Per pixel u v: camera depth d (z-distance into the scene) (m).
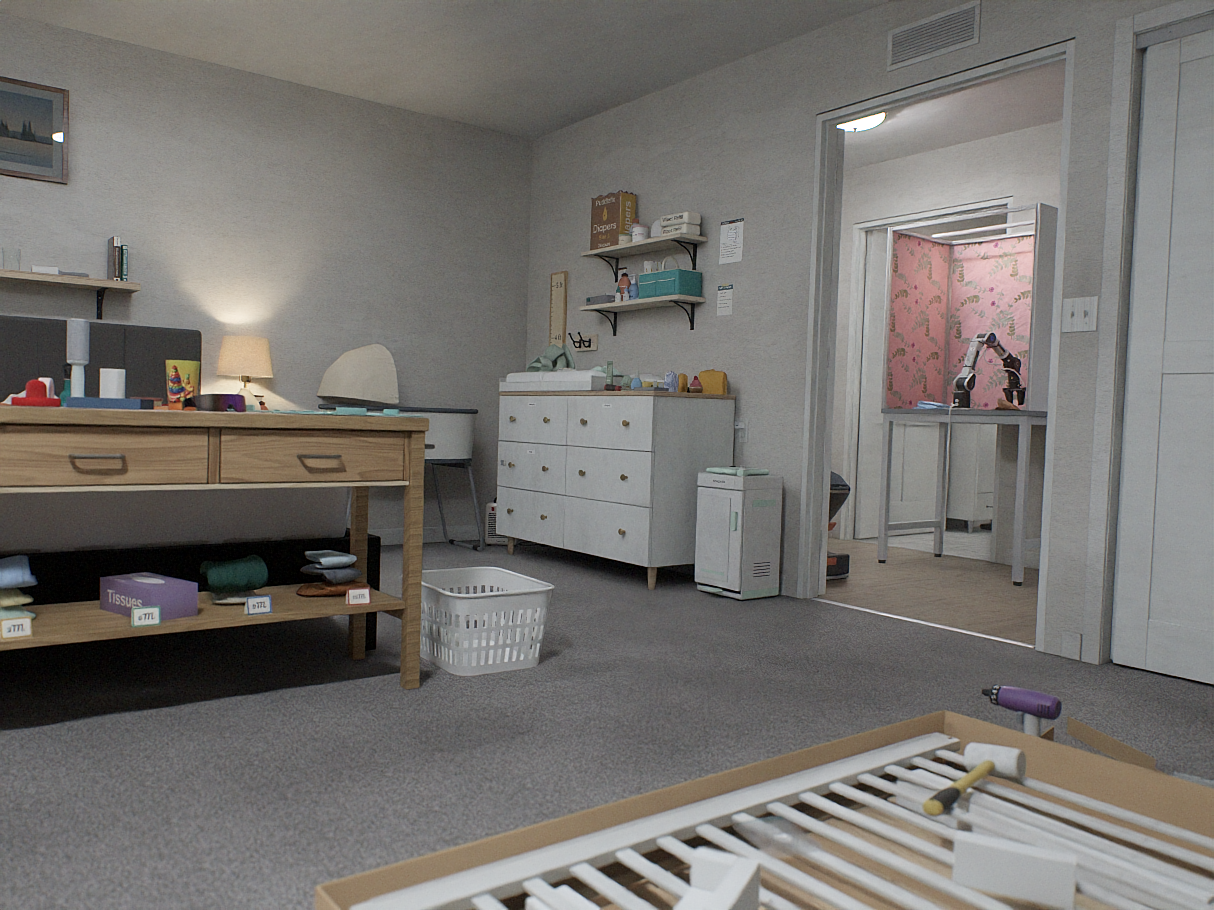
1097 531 3.130
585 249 5.407
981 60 3.470
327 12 4.065
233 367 4.596
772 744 2.253
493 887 1.333
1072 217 3.206
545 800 1.882
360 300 5.234
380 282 5.299
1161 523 3.005
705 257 4.625
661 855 1.610
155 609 2.233
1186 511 2.948
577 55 4.458
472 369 5.678
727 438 4.419
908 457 6.671
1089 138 3.161
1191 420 2.937
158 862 1.577
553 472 4.745
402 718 2.357
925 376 5.526
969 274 5.517
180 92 4.627
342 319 5.178
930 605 4.085
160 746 2.111
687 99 4.726
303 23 4.189
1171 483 2.982
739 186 4.442
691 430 4.281
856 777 1.816
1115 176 3.083
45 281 4.184
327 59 4.612
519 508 4.996
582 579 4.459
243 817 1.760
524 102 5.152
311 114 5.017
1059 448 3.242
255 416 2.304
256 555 2.553
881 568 5.106
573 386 4.609
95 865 1.560
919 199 5.866
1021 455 4.656
